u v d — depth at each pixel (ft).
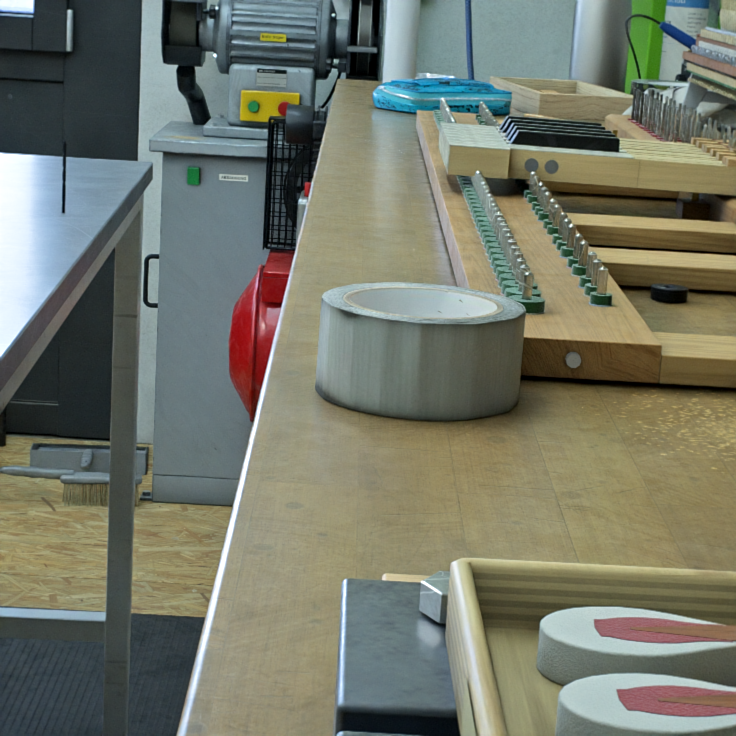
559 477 2.545
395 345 2.786
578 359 3.083
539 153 4.863
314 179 5.634
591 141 4.949
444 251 4.414
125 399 7.612
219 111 12.585
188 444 11.701
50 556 10.669
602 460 2.645
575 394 3.038
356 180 5.660
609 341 3.094
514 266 3.529
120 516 7.737
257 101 11.423
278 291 10.455
